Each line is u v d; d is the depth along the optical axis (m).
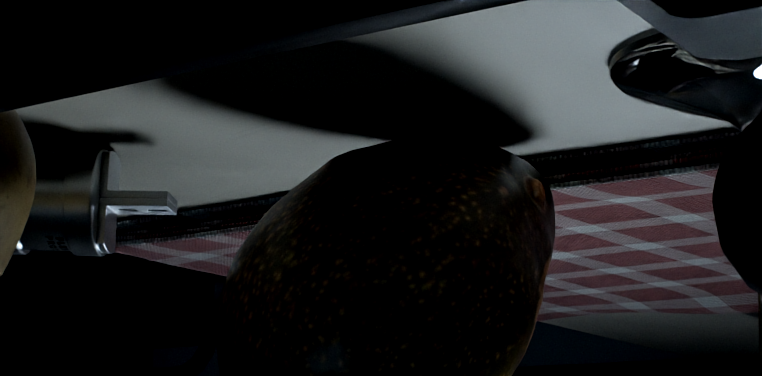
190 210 0.564
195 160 0.495
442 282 0.409
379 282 0.405
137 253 0.603
